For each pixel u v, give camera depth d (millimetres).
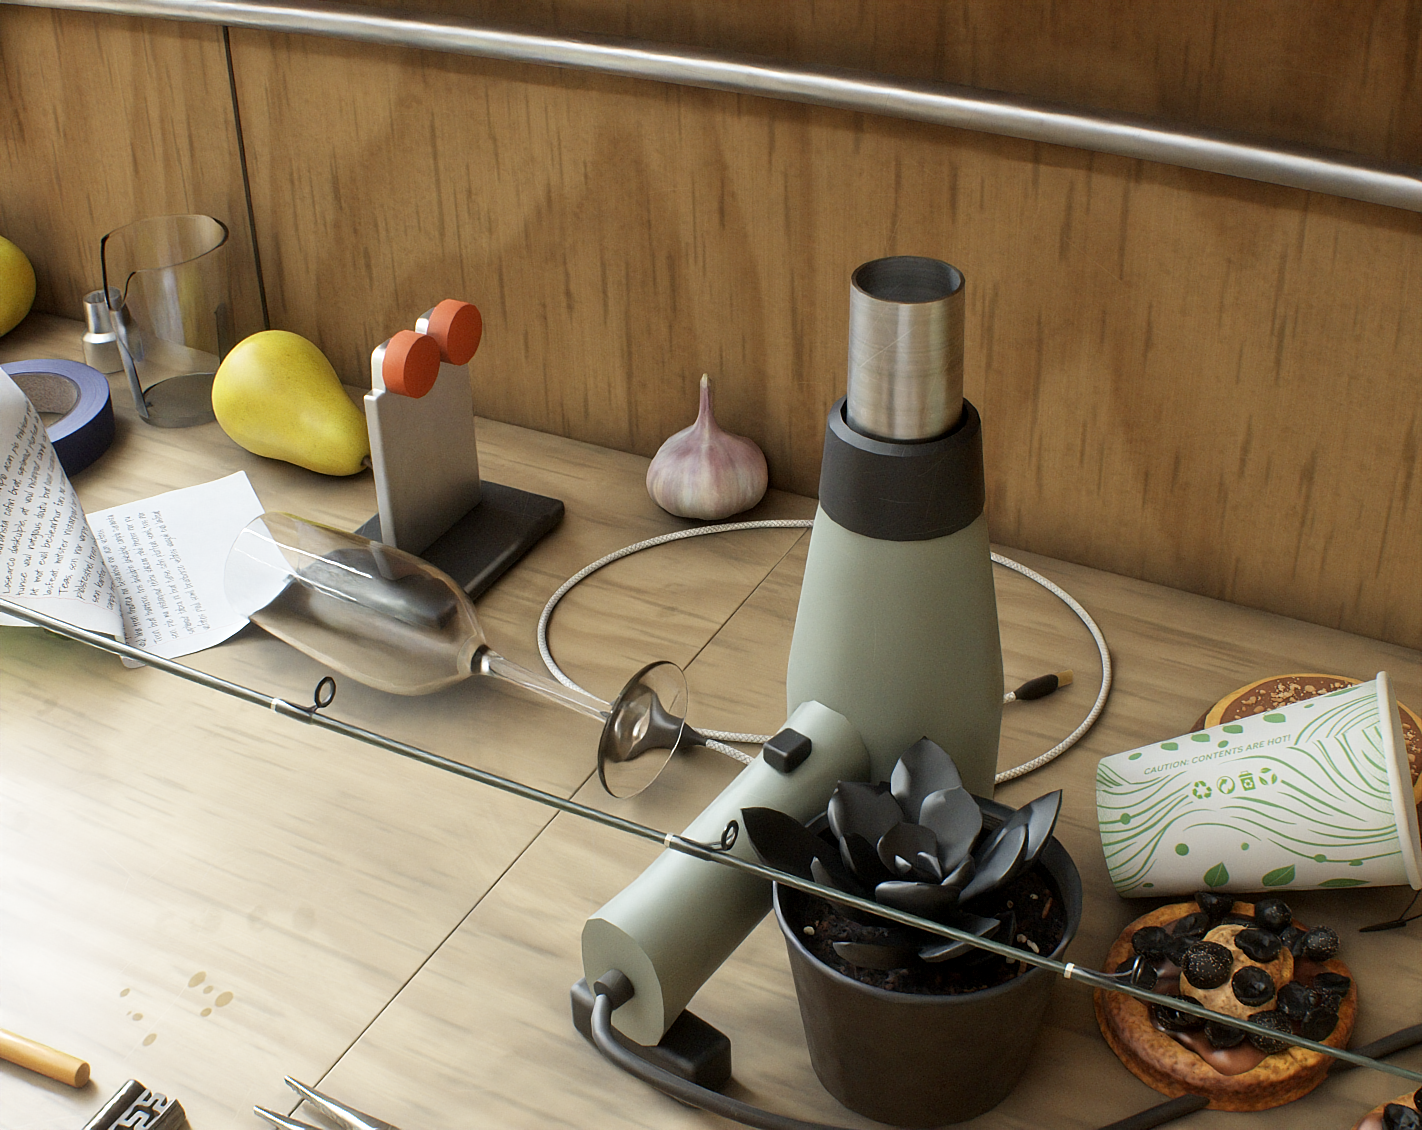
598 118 911
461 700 832
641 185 919
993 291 857
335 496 978
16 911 725
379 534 924
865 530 626
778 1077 649
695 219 914
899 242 867
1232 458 841
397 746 590
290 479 994
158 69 1032
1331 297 779
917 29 809
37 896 732
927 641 640
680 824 761
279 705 609
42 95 1087
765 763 654
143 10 985
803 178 874
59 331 1155
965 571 636
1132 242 812
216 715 828
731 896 630
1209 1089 621
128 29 1027
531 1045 664
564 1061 658
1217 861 671
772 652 855
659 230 928
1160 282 815
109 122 1071
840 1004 595
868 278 615
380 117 974
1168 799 677
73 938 712
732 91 848
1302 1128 617
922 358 598
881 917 593
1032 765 778
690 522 946
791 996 681
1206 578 879
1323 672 828
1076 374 858
